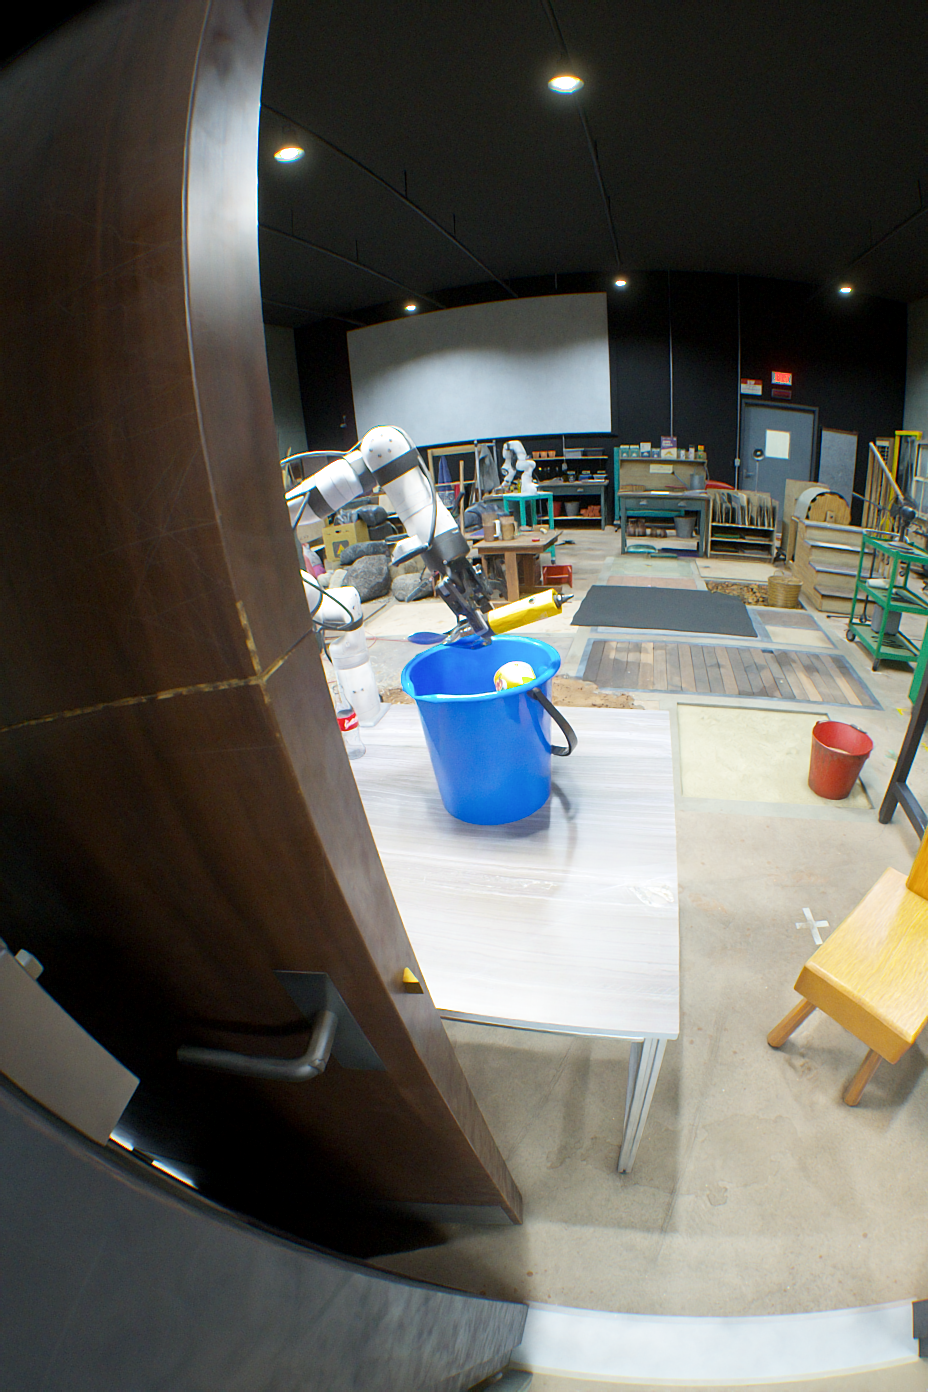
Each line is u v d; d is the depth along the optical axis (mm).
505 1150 1147
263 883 294
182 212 89
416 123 1842
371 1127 550
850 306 5424
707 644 3725
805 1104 1175
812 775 2261
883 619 3102
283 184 2274
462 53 1066
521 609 798
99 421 137
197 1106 564
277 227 3049
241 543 192
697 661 3467
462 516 4653
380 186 2769
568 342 6718
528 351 6888
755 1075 1265
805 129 1662
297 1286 150
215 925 319
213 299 130
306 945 330
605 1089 1274
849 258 4068
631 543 7078
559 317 6466
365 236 3842
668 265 5492
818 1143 1082
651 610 4389
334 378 7412
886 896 1158
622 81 1432
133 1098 589
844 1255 836
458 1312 361
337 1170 706
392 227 3748
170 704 221
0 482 139
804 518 5003
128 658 204
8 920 332
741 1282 834
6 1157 56
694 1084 1265
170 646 203
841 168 2092
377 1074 451
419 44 910
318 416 7878
